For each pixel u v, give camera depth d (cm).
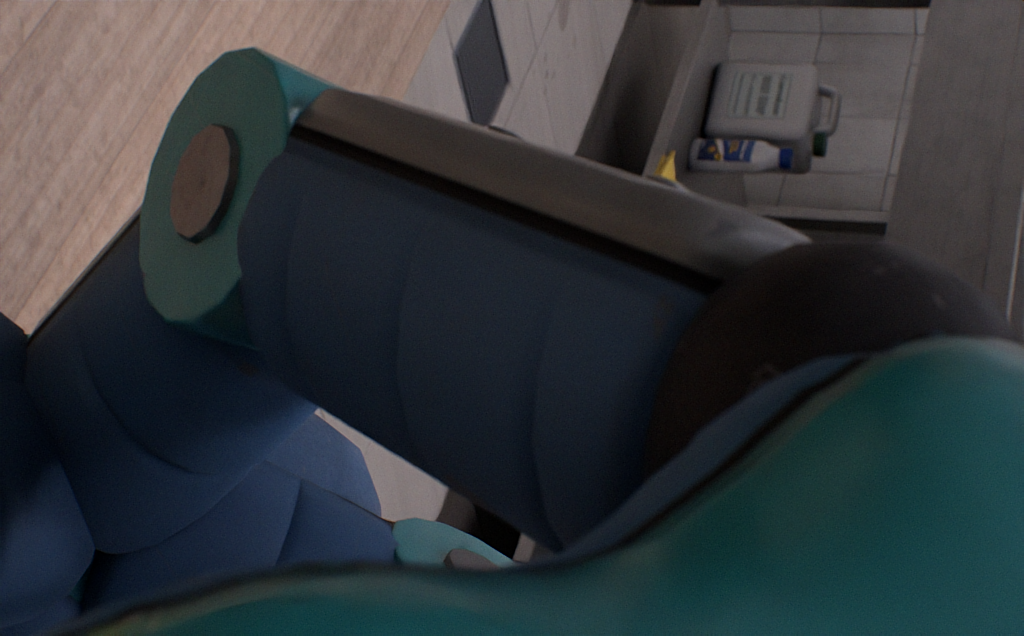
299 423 10.3
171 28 44.3
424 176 7.9
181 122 9.8
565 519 6.9
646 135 395.6
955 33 340.4
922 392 5.1
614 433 6.6
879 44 451.6
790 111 358.8
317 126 8.8
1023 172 308.5
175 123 9.8
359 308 8.0
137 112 43.1
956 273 295.7
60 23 39.8
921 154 318.3
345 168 8.4
